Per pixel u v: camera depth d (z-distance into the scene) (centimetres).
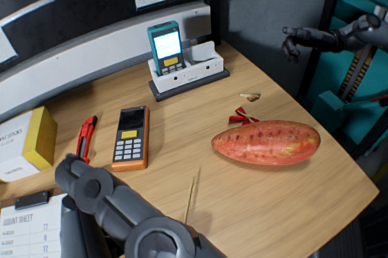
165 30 42.6
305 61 104.6
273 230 29.6
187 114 48.7
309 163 36.5
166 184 37.6
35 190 38.7
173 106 51.0
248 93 51.2
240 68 58.5
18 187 39.4
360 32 37.3
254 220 31.3
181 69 51.3
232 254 28.2
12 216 34.0
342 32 41.9
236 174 37.3
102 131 48.2
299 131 30.7
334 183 32.8
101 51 52.5
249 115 46.4
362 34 37.1
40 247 29.8
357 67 68.0
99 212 6.5
